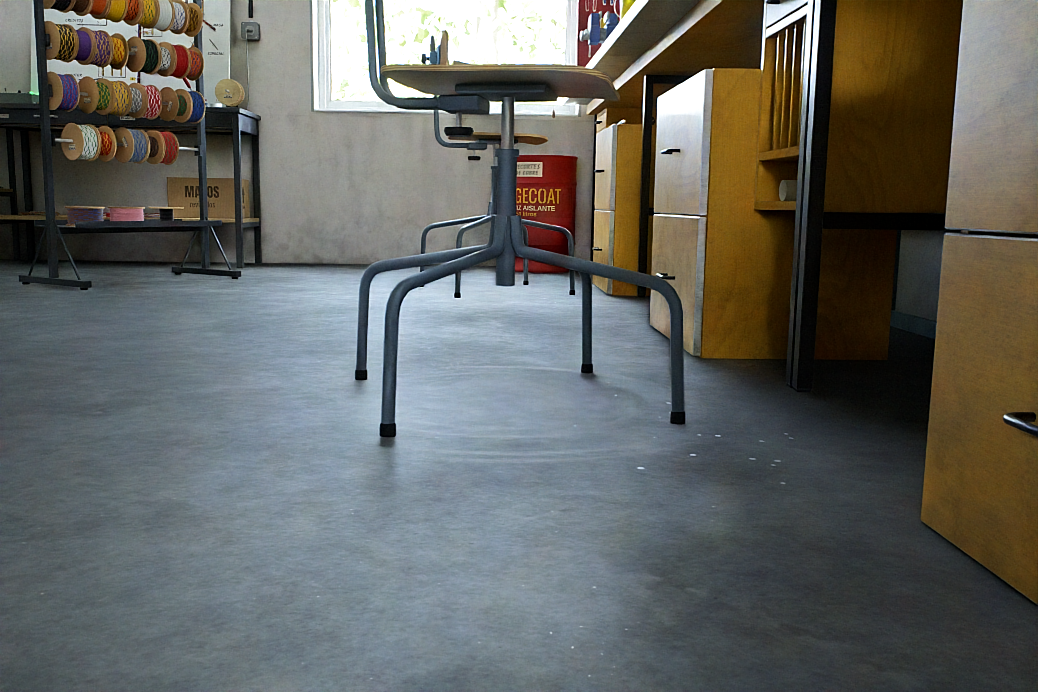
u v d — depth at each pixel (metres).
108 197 5.089
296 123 5.066
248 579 0.863
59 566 0.886
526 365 2.028
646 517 1.052
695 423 1.512
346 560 0.912
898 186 1.774
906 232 2.759
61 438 1.354
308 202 5.130
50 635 0.747
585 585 0.862
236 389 1.723
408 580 0.866
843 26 1.727
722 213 2.113
